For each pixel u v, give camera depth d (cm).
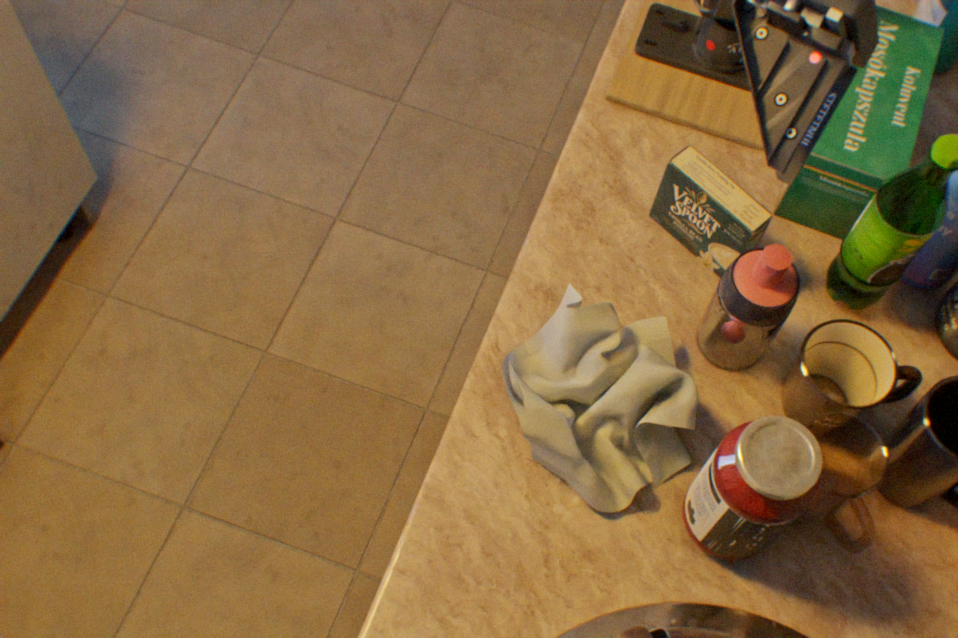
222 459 183.3
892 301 101.3
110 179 206.2
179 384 188.7
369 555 178.5
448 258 206.1
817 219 102.5
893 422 95.6
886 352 88.4
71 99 213.6
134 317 193.6
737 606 86.6
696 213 96.4
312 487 182.7
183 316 194.7
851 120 97.1
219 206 205.9
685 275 100.3
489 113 222.6
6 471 178.6
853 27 56.8
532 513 88.4
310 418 188.3
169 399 187.3
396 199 210.7
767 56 59.6
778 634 85.6
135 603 171.3
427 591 84.6
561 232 101.1
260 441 185.5
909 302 101.5
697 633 84.9
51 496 177.5
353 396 191.0
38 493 177.5
